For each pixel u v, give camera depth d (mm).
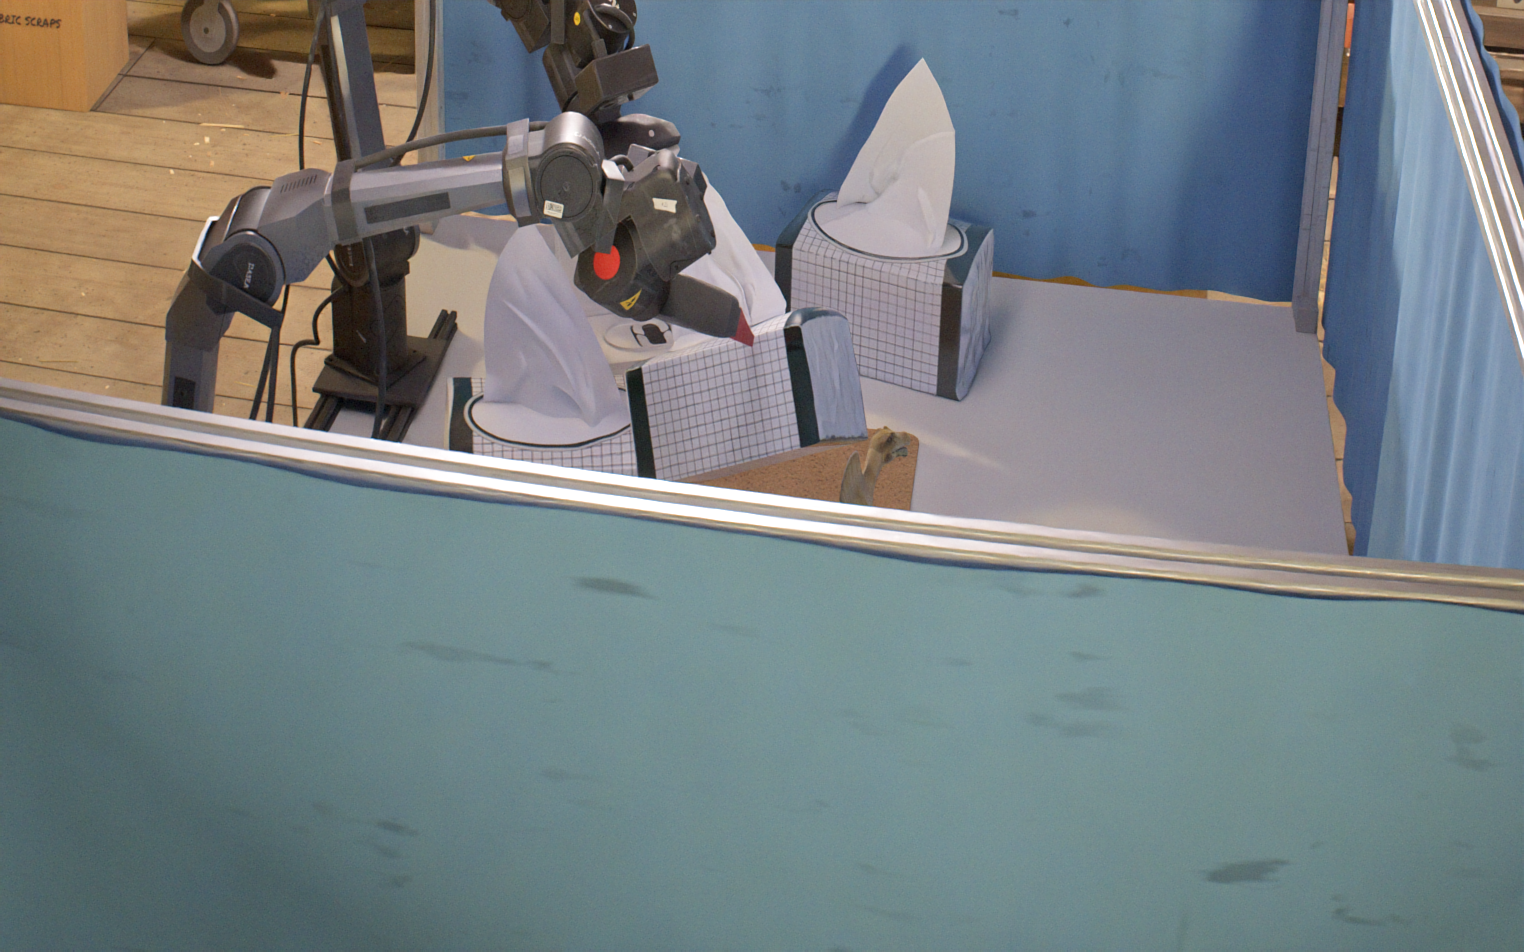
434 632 1213
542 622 1208
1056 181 2808
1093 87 2775
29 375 4016
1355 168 2613
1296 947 1222
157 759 1258
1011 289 2812
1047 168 2801
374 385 2457
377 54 5386
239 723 1248
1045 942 1235
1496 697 1166
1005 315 2754
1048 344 2699
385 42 5450
